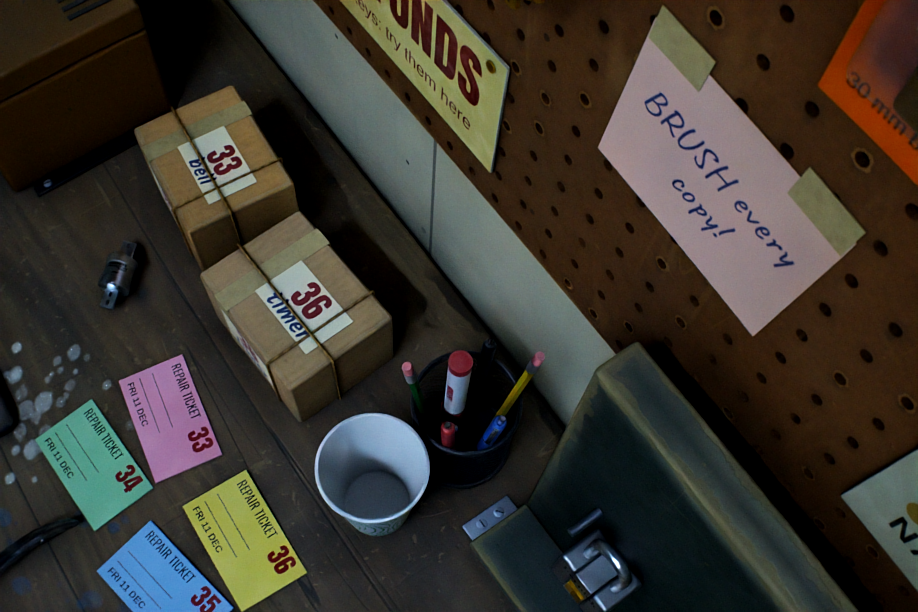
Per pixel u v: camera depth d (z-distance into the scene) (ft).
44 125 2.544
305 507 2.330
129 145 2.784
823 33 0.911
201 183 2.435
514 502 2.365
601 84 1.334
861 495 1.289
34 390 2.425
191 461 2.359
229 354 2.505
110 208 2.692
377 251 2.670
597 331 1.824
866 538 1.353
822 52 0.927
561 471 1.912
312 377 2.222
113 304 2.493
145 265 2.613
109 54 2.492
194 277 2.604
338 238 2.683
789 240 1.149
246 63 2.962
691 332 1.503
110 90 2.608
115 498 2.302
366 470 2.345
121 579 2.211
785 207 1.121
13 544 2.174
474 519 2.328
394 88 2.049
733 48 1.046
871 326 1.097
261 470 2.367
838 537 1.426
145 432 2.386
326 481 2.095
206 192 2.417
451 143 1.943
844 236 1.051
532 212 1.785
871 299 1.071
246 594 2.216
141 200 2.710
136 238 2.651
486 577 2.275
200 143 2.493
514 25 1.451
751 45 1.017
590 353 2.083
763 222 1.177
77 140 2.684
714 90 1.117
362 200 2.745
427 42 1.743
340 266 2.345
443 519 2.336
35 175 2.681
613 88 1.313
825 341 1.197
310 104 2.930
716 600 1.544
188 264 2.621
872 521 1.297
